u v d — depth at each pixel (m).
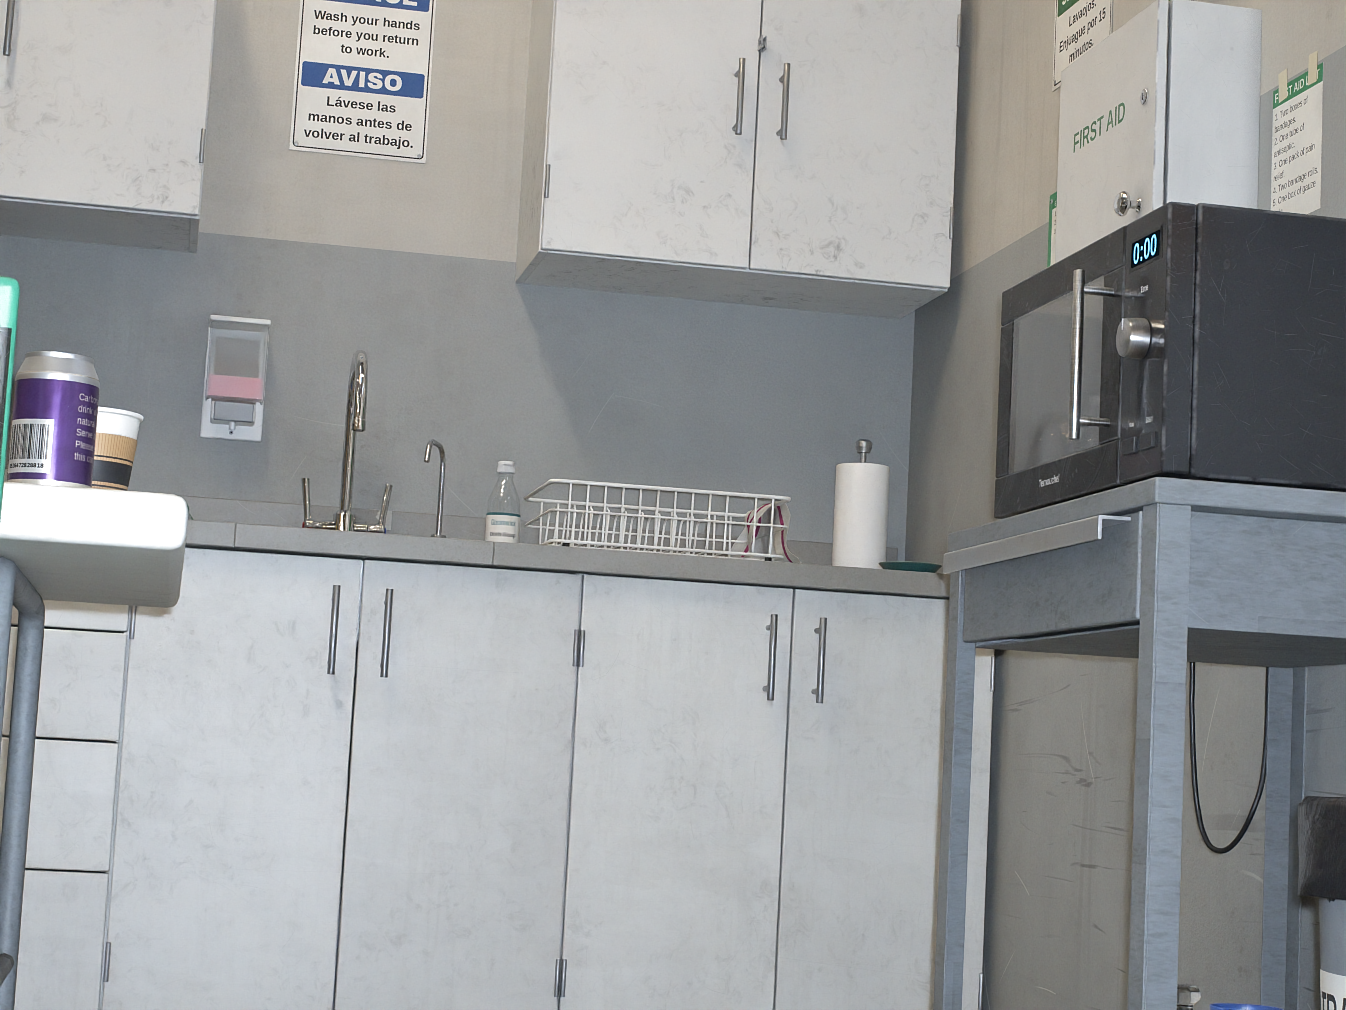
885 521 4.438
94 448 1.912
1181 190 3.158
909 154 4.359
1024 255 4.067
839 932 3.896
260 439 4.355
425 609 3.803
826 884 3.899
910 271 4.337
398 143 4.474
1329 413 2.387
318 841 3.732
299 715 3.744
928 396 4.536
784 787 3.909
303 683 3.751
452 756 3.789
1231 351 2.370
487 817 3.792
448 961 3.756
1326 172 2.991
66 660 3.677
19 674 2.309
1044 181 3.996
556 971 3.786
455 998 3.753
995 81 4.285
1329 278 2.401
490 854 3.787
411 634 3.794
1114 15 3.739
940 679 3.975
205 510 4.313
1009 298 2.818
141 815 3.678
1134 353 2.398
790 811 3.898
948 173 4.371
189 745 3.704
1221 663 2.876
